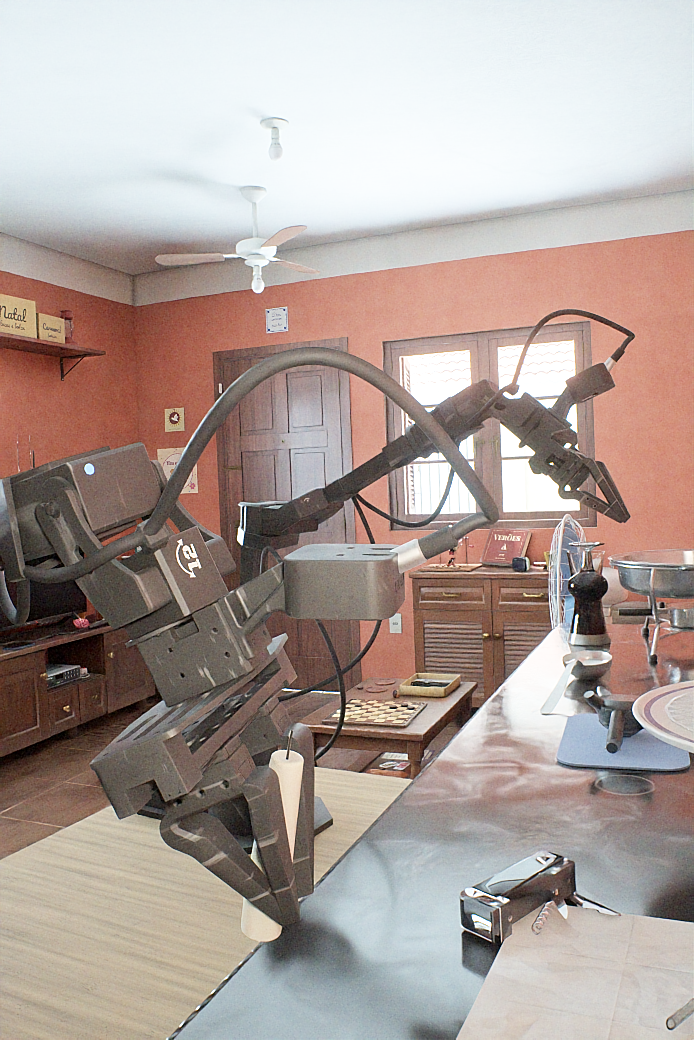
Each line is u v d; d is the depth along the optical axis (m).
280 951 0.621
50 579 0.376
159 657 0.383
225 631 0.375
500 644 4.462
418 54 2.858
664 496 4.494
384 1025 0.528
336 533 5.230
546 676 1.447
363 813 1.206
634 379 4.519
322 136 3.531
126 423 5.615
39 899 0.975
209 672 0.379
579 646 1.684
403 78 3.033
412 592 4.632
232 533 5.510
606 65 2.972
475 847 0.787
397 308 5.001
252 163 3.800
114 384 5.506
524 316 4.722
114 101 3.108
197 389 5.550
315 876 1.015
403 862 0.762
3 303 4.303
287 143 3.590
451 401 1.014
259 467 5.413
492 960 0.597
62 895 0.984
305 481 5.296
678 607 1.614
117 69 2.865
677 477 4.464
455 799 0.909
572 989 0.556
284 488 5.349
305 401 5.265
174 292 5.575
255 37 2.701
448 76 3.029
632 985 0.556
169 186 4.043
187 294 5.539
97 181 3.924
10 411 4.659
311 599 0.354
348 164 3.864
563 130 3.551
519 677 1.449
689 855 0.745
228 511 5.509
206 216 4.528
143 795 0.336
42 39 2.636
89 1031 0.726
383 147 3.678
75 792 3.698
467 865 0.750
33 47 2.681
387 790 1.293
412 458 1.061
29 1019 0.744
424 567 4.710
